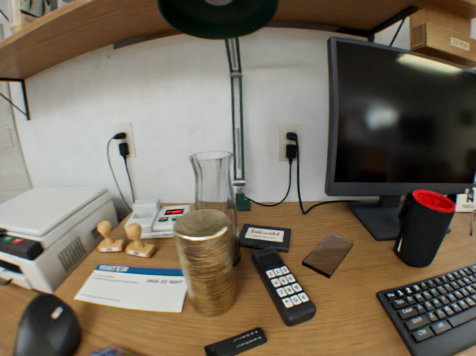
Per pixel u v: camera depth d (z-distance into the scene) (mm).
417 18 371
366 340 193
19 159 608
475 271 224
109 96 529
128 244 419
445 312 181
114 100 534
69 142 589
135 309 258
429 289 228
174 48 476
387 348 175
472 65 368
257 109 535
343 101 348
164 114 549
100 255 376
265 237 415
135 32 425
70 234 397
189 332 230
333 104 354
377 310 232
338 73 332
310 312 230
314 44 454
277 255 341
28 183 651
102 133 575
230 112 541
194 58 487
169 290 299
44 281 301
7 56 302
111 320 234
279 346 208
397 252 323
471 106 301
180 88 520
